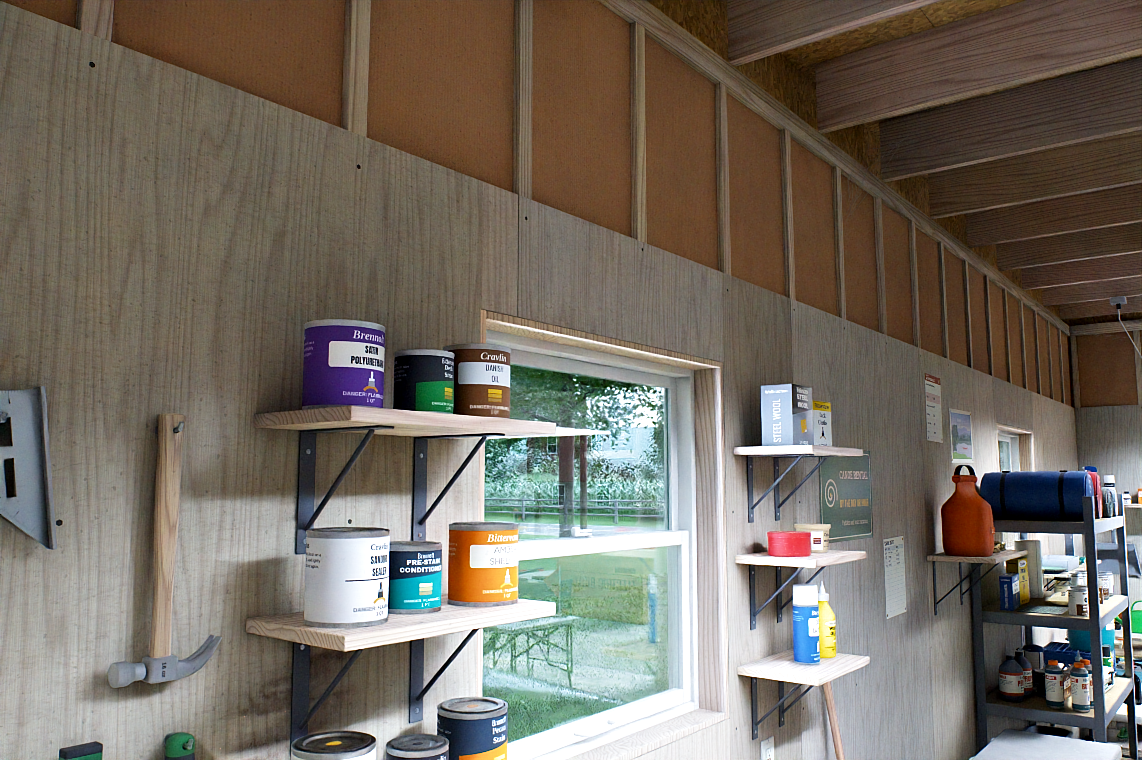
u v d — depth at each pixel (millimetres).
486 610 1286
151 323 1127
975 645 3917
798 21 2324
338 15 1419
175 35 1198
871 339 3181
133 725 1073
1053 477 3868
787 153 2720
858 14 2220
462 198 1589
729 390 2319
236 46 1270
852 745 2798
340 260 1368
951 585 3744
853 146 3351
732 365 2341
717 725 2155
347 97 1405
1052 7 2498
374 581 1148
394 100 1501
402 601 1246
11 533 983
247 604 1204
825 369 2831
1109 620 3864
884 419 3230
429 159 1556
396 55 1512
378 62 1479
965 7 2591
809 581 2404
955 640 3738
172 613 1122
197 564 1153
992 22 2599
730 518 2275
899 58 2768
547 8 1853
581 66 1933
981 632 3906
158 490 1089
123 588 1076
